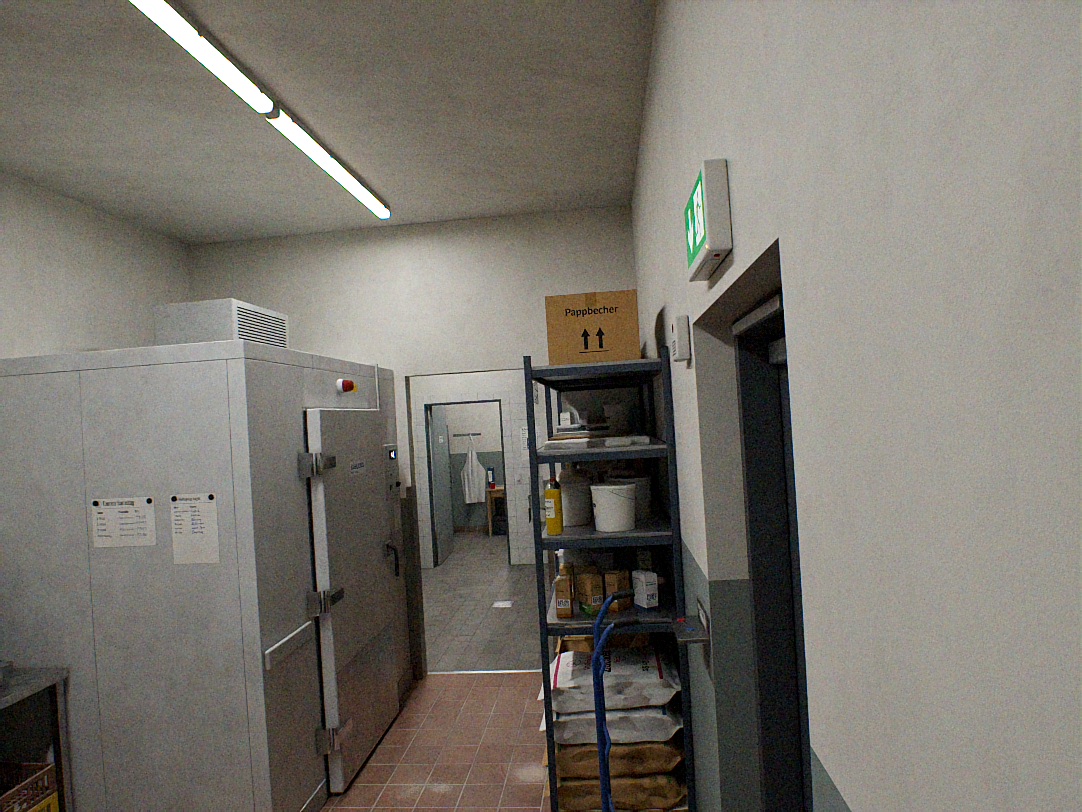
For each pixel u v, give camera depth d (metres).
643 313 4.193
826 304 0.833
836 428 0.825
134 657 2.860
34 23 2.233
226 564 2.826
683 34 1.829
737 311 1.829
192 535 2.840
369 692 3.772
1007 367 0.464
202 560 2.834
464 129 3.342
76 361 2.898
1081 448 0.394
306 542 3.305
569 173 4.049
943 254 0.541
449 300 4.851
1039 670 0.445
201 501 2.837
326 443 3.418
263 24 2.354
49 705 2.894
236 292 4.995
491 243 4.829
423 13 2.359
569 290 4.776
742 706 2.020
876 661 0.736
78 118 2.932
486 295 4.828
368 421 4.052
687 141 1.895
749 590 2.018
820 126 0.809
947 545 0.564
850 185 0.728
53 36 2.317
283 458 3.124
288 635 3.056
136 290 4.432
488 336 4.824
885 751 0.721
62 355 2.904
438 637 5.785
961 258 0.515
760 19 1.040
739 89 1.218
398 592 4.669
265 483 2.942
